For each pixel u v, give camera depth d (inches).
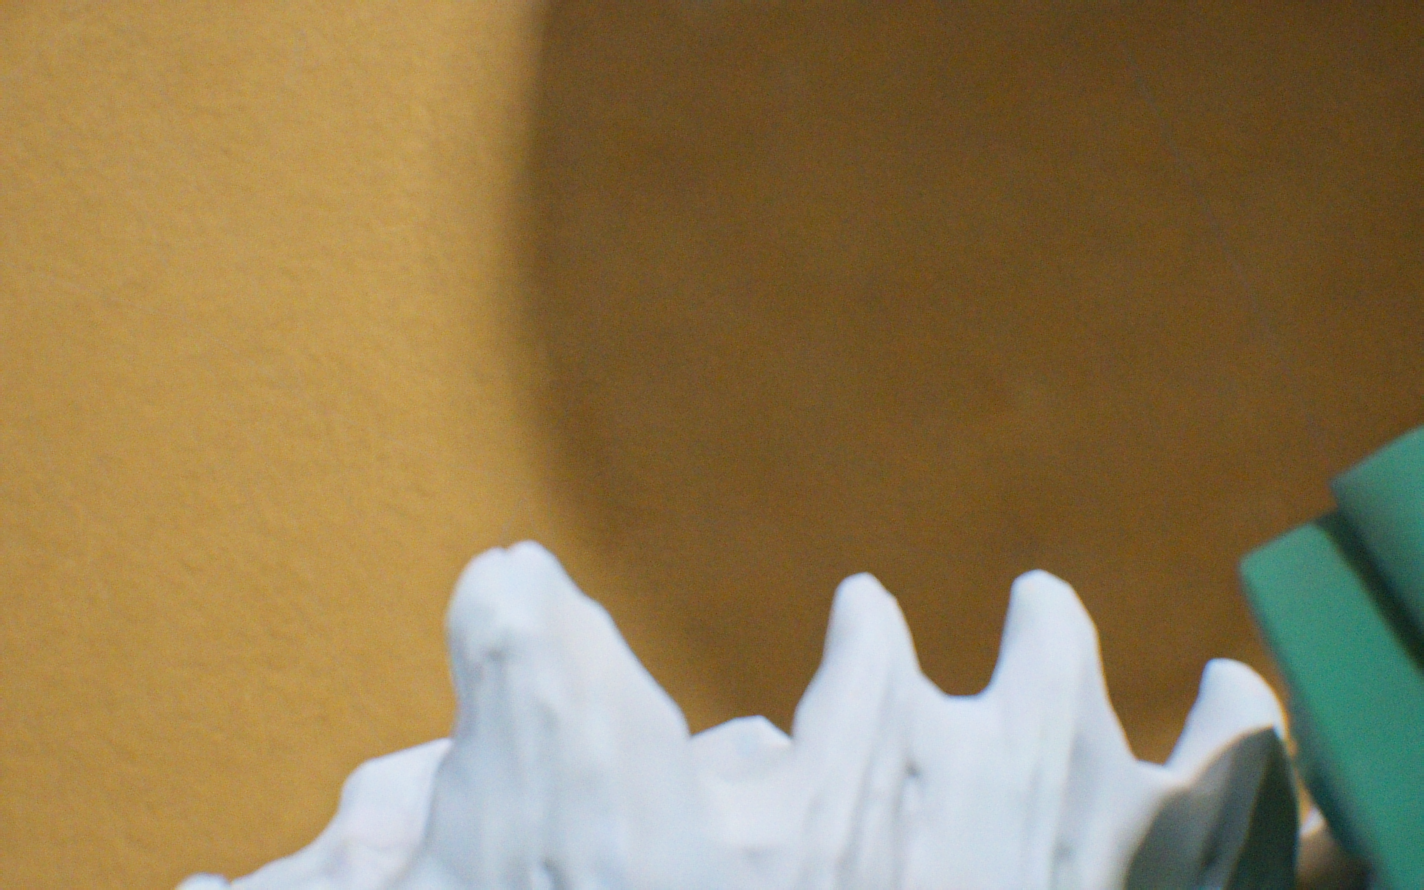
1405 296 4.82
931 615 4.81
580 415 5.02
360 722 4.94
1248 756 2.46
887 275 4.99
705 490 4.94
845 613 2.36
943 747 2.29
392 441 5.07
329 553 5.04
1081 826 2.31
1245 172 4.93
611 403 5.02
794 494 4.91
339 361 5.13
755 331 5.01
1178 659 4.72
